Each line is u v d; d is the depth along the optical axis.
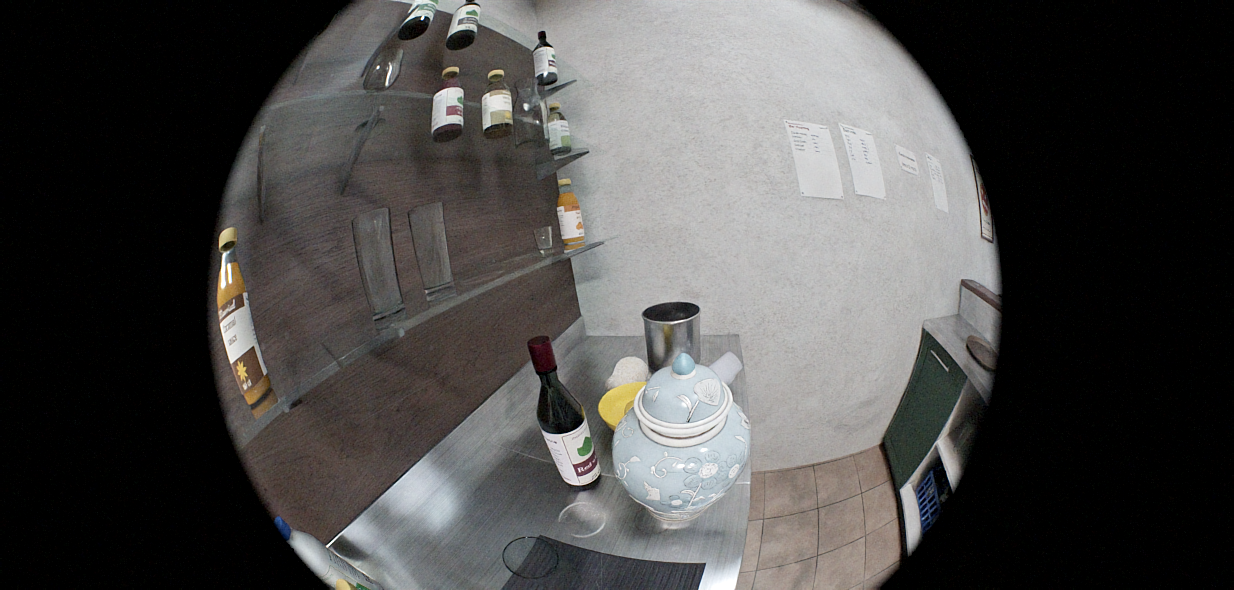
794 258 0.788
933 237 0.370
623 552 0.281
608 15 0.614
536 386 0.821
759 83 0.585
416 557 0.195
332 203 0.239
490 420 0.619
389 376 0.374
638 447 0.290
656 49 0.657
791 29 0.339
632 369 0.721
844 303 0.744
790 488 0.907
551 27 0.704
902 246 0.524
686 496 0.244
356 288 0.317
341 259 0.281
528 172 0.799
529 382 0.790
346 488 0.188
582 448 0.399
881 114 0.326
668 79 0.708
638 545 0.292
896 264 0.568
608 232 1.004
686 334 0.741
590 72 0.780
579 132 0.898
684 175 0.839
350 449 0.241
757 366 0.965
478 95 0.531
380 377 0.354
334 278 0.268
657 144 0.828
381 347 0.296
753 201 0.783
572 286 1.071
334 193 0.238
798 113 0.575
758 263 0.848
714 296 0.945
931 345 0.417
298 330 0.187
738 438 0.269
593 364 0.920
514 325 0.748
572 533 0.330
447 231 0.525
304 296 0.203
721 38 0.535
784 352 0.905
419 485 0.365
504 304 0.712
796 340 0.872
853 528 0.372
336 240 0.265
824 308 0.789
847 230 0.657
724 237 0.864
